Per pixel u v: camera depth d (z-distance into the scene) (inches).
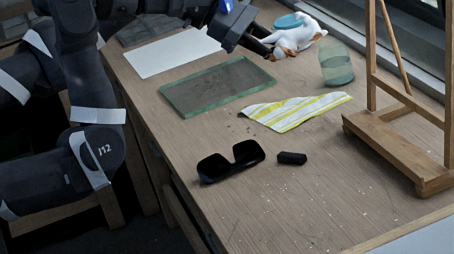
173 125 92.00
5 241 61.18
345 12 104.57
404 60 88.22
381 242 58.23
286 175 76.17
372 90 78.79
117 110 57.36
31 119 165.05
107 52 119.69
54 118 166.29
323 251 64.47
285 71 97.02
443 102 80.14
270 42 69.74
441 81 81.68
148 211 148.05
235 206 73.74
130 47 118.94
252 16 69.95
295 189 73.63
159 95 100.54
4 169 53.95
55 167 55.04
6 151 156.18
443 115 78.23
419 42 90.66
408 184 69.54
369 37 77.17
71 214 145.25
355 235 65.21
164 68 107.93
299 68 96.74
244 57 103.49
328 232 66.54
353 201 69.52
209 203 75.35
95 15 56.15
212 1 68.78
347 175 73.39
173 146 87.43
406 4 97.67
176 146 87.25
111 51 119.61
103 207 145.48
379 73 89.97
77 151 55.18
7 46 133.07
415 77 84.30
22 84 70.05
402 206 66.96
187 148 86.18
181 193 133.68
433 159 69.17
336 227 66.86
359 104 84.78
